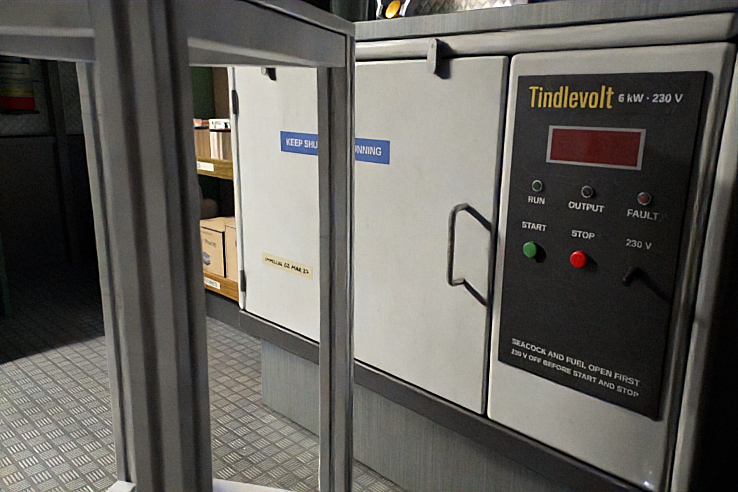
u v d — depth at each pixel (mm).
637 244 742
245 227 1349
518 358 890
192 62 793
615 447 814
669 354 743
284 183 1222
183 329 417
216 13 435
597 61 744
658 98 699
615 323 779
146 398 427
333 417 876
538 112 803
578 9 750
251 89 1245
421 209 978
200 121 2226
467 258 929
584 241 789
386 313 1077
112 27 367
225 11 448
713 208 685
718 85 662
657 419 768
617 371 788
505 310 892
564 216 802
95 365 1704
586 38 749
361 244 1092
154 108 373
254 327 1391
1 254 2001
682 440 752
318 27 645
